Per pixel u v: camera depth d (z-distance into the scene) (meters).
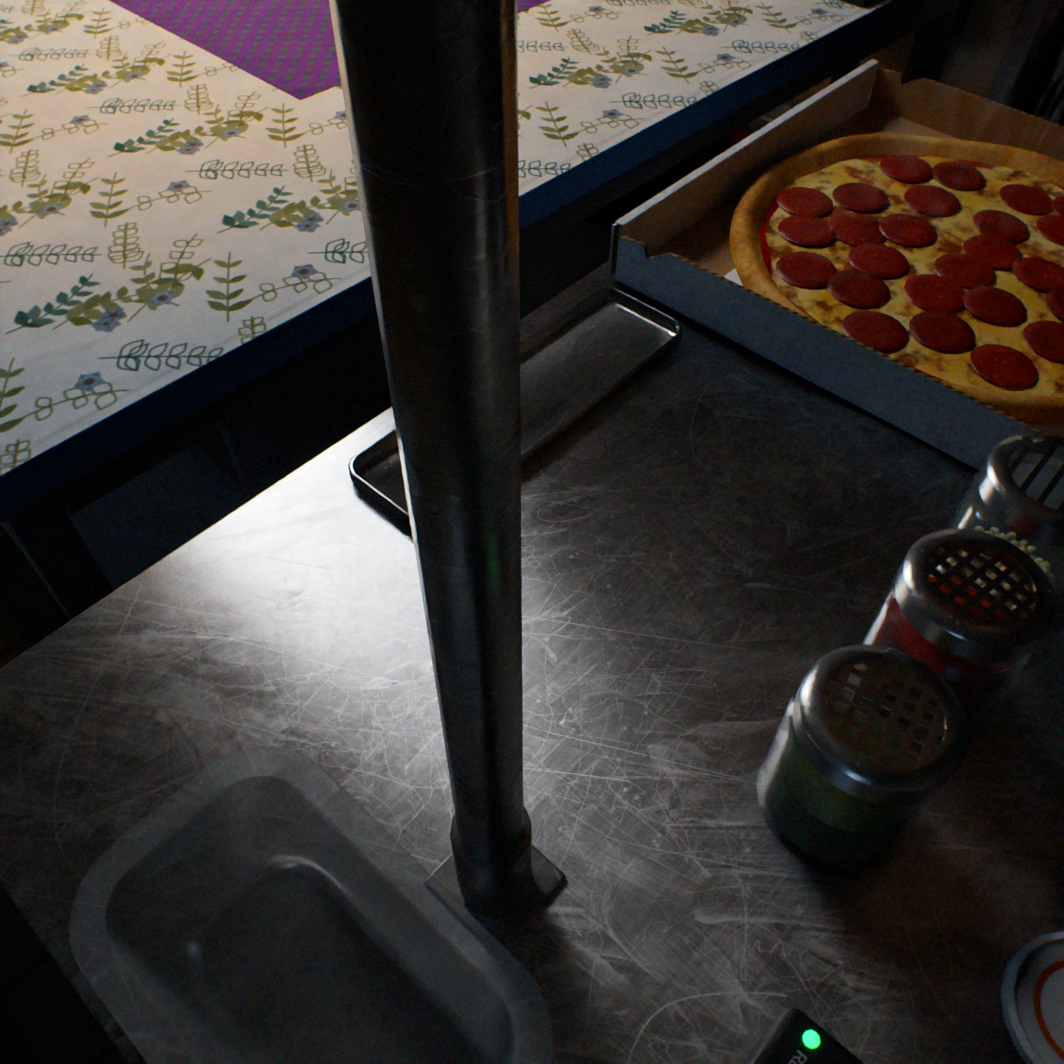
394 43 0.116
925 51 1.219
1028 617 0.385
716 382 0.611
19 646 1.481
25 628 1.503
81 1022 1.125
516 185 0.142
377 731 0.446
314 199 0.746
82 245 0.705
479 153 0.130
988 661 0.386
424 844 0.410
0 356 0.619
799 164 0.755
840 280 0.657
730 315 0.622
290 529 0.528
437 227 0.137
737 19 0.984
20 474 0.557
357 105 0.127
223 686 0.462
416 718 0.450
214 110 0.847
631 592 0.500
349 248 0.701
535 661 0.471
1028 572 0.400
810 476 0.556
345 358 1.317
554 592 0.499
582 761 0.436
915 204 0.724
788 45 0.941
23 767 0.433
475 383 0.161
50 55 0.932
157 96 0.867
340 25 0.119
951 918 0.389
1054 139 0.760
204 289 0.667
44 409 0.585
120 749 0.440
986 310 0.635
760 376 0.615
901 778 0.338
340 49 0.124
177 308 0.653
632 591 0.500
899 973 0.375
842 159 0.772
